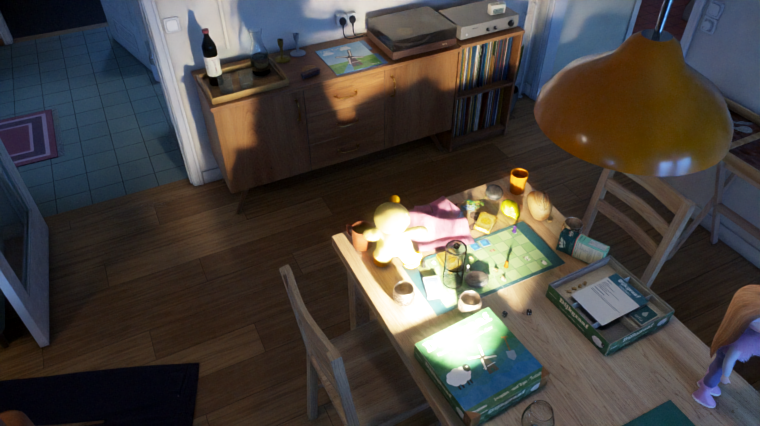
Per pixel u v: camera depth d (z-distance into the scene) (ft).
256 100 9.916
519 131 13.602
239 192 11.999
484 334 6.074
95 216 11.473
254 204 11.714
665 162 3.746
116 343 9.227
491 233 7.497
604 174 8.008
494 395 5.548
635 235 7.815
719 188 9.476
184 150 11.558
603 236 10.965
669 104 3.774
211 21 10.256
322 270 10.361
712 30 9.785
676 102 3.782
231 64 10.771
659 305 6.447
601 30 14.836
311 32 11.244
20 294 8.527
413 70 11.082
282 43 10.658
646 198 11.777
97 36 17.492
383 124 11.587
